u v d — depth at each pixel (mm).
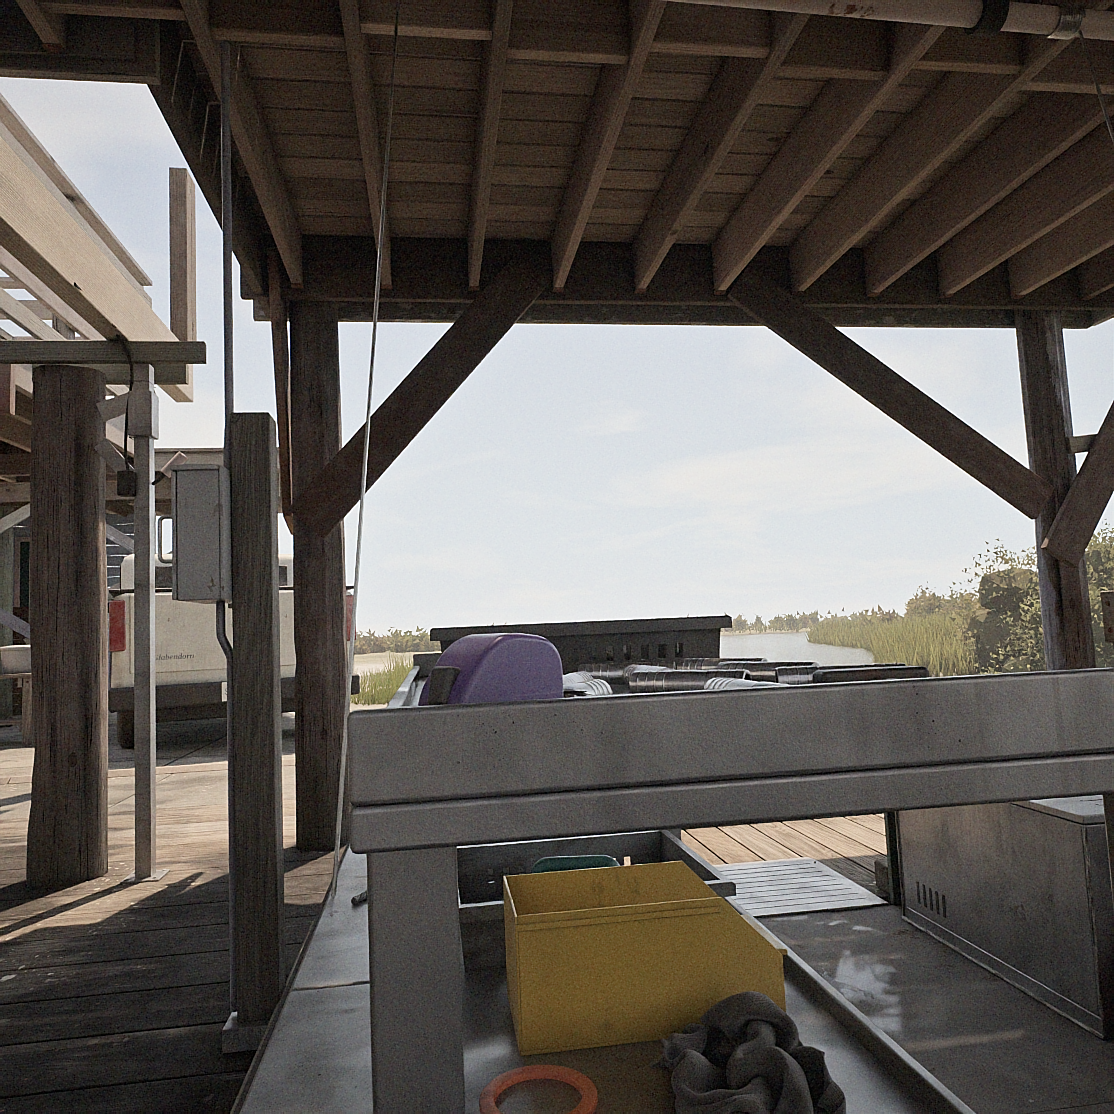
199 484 1868
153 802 3251
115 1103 1631
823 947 2248
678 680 789
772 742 380
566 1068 765
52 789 3181
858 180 3367
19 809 4741
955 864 2182
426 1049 366
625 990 822
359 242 3743
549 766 365
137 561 3293
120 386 5252
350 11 2092
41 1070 1772
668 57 2665
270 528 1946
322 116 2893
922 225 3597
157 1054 1819
